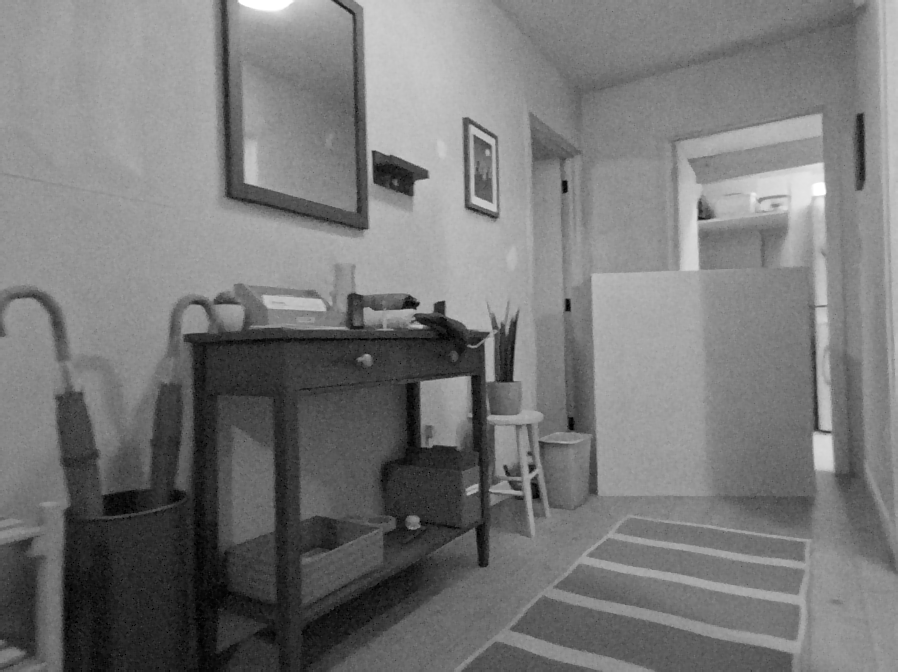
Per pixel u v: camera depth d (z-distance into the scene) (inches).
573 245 156.34
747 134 168.39
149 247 53.62
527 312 124.39
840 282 126.85
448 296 97.39
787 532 90.06
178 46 56.79
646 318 112.63
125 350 51.50
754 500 107.88
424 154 92.47
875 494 101.84
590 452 120.30
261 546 60.28
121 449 50.99
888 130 74.07
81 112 49.07
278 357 49.56
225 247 60.50
